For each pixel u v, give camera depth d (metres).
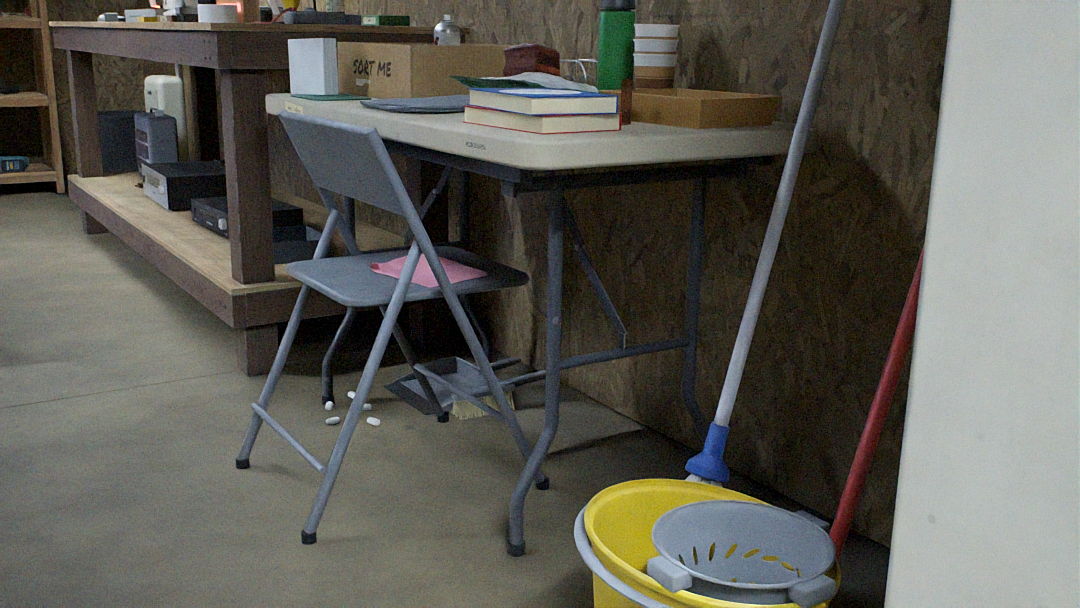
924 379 0.856
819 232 1.892
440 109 1.947
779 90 1.932
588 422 2.456
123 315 3.295
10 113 5.819
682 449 2.306
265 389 2.160
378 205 1.891
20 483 2.079
